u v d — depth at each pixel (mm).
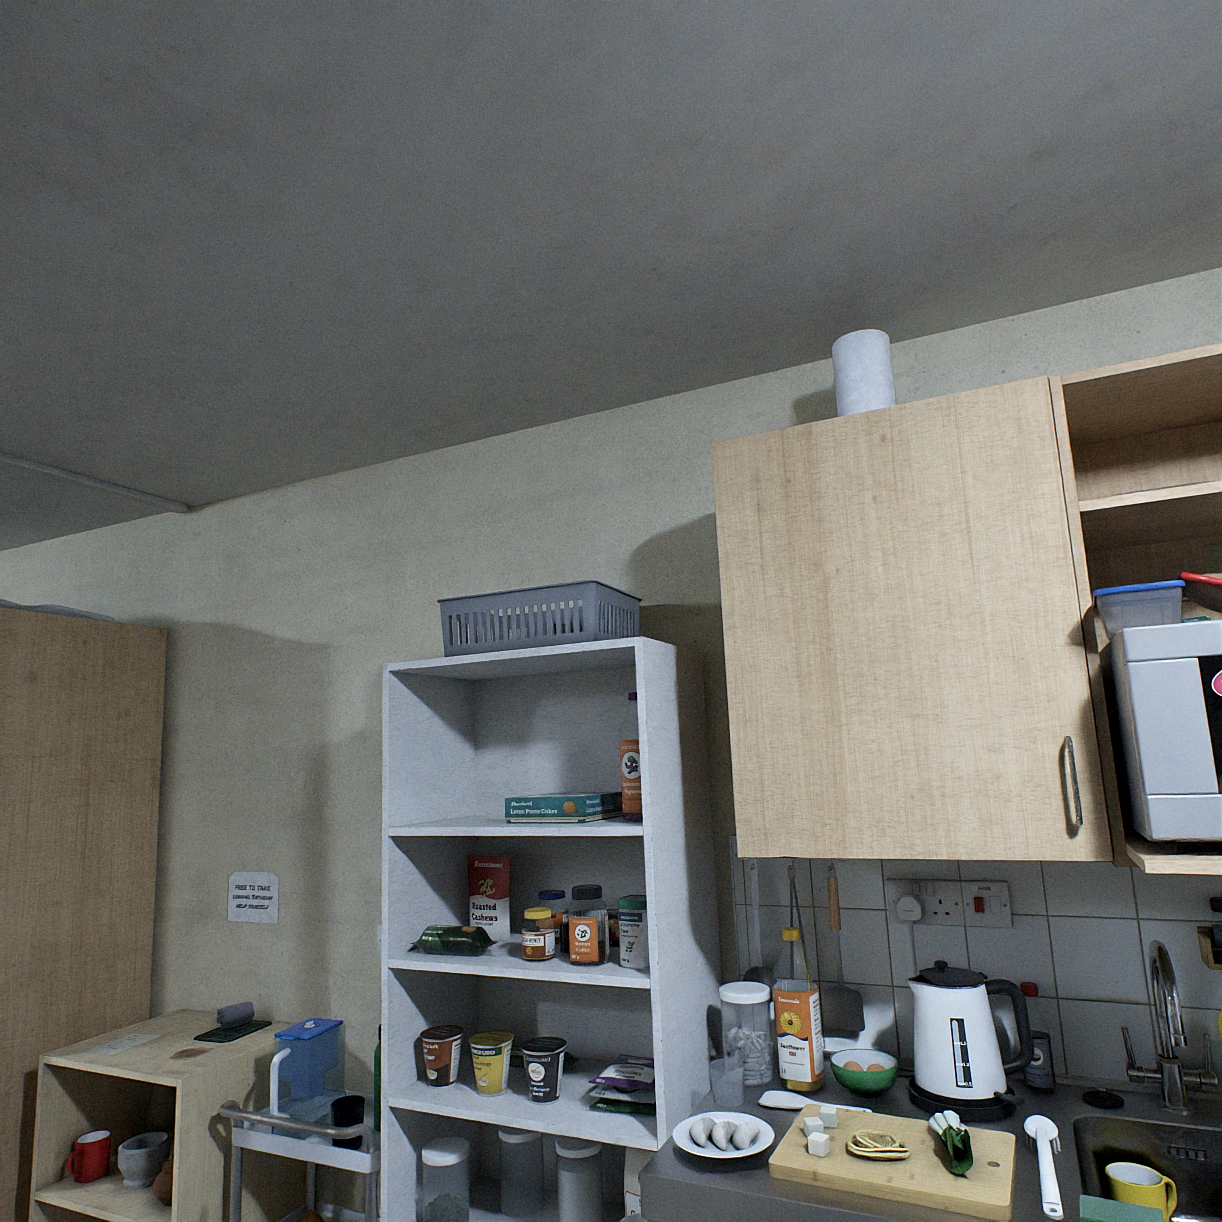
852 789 1460
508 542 2304
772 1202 1230
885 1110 1506
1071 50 1123
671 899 1673
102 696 2596
